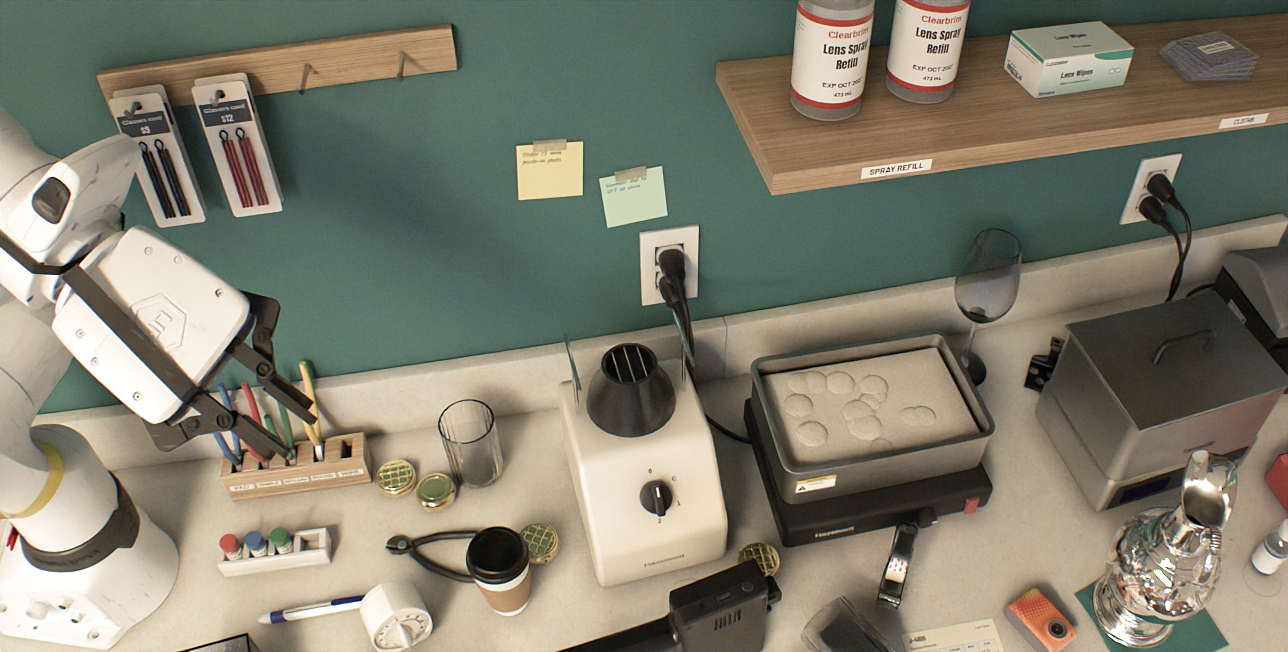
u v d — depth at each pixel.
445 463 1.116
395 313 1.058
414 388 1.108
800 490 1.007
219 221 0.922
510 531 0.928
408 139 0.924
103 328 0.526
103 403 1.029
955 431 1.053
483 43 0.881
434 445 1.137
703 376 1.225
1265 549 0.973
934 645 0.942
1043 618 0.937
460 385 1.124
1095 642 0.939
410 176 0.951
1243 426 1.032
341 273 1.003
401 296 1.045
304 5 0.810
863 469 1.010
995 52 0.993
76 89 0.794
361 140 0.910
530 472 1.112
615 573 0.974
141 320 0.536
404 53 0.850
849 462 0.992
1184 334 1.072
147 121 0.792
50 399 1.005
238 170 0.848
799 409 1.073
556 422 1.174
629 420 0.966
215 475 1.079
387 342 1.082
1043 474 1.120
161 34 0.787
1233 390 1.000
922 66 0.877
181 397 0.532
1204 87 0.953
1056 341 1.267
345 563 0.999
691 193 1.058
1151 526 0.887
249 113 0.816
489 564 0.896
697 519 0.974
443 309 1.072
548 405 1.185
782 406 1.080
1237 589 0.981
